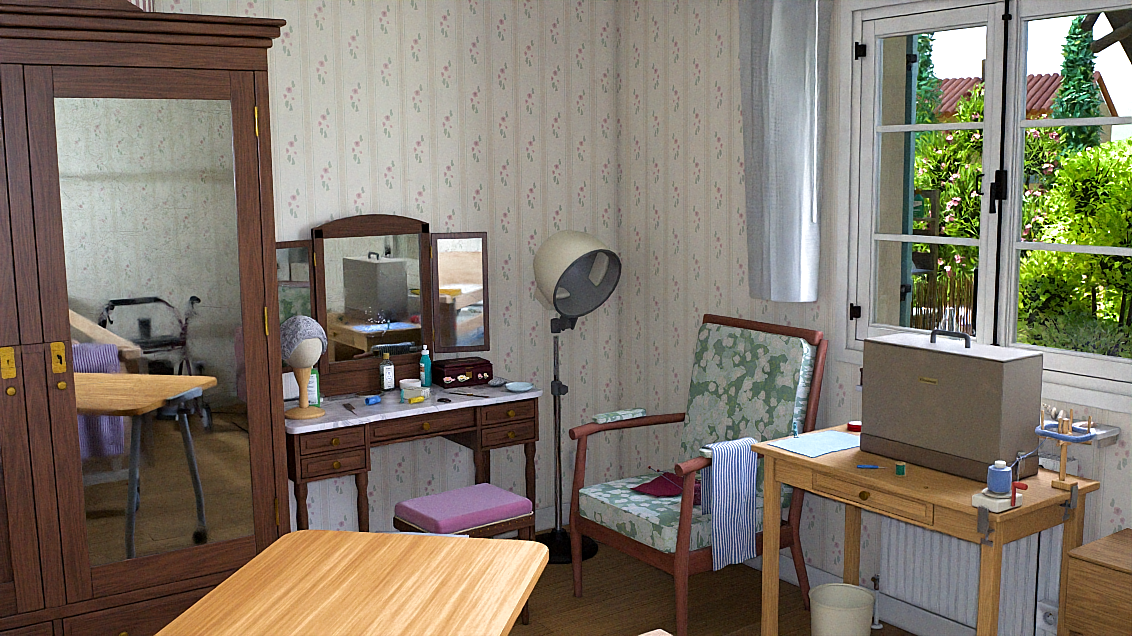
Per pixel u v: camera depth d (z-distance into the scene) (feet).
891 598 12.540
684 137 14.868
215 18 10.588
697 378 14.038
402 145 14.172
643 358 16.070
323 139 13.556
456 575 7.842
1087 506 10.455
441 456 15.012
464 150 14.694
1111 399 10.119
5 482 10.113
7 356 10.009
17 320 10.027
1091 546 9.323
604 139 15.979
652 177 15.515
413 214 14.371
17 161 9.877
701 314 14.913
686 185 14.926
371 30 13.752
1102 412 10.246
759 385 13.121
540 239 15.540
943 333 10.396
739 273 14.220
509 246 15.261
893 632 12.371
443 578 7.787
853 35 12.306
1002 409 9.627
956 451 10.045
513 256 15.316
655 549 12.077
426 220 14.488
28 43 9.816
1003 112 10.733
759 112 12.724
